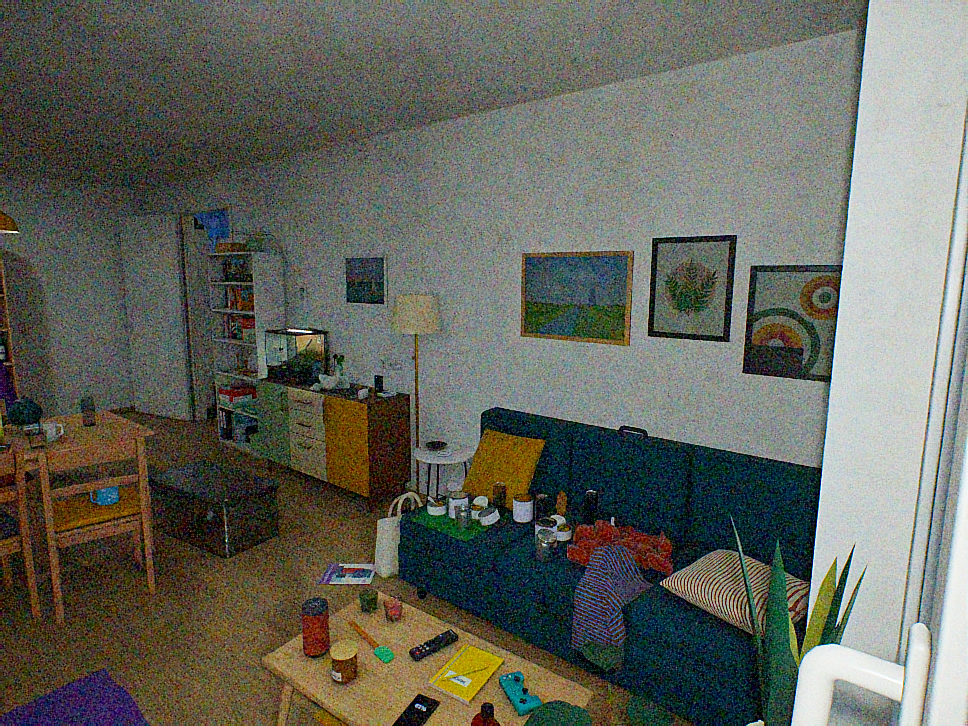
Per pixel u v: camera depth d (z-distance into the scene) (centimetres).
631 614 208.8
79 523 269.6
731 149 252.6
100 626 261.5
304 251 464.5
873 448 84.9
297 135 395.1
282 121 359.3
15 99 318.1
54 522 268.7
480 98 309.5
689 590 205.8
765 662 77.3
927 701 28.3
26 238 573.4
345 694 164.7
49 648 245.9
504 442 308.8
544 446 305.3
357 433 379.6
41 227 582.2
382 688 167.2
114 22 219.4
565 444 297.2
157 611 273.5
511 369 344.0
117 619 266.9
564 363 319.8
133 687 223.2
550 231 316.0
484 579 253.3
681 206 269.2
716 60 252.4
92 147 438.2
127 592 289.5
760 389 256.2
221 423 530.6
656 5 202.1
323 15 212.0
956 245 67.1
